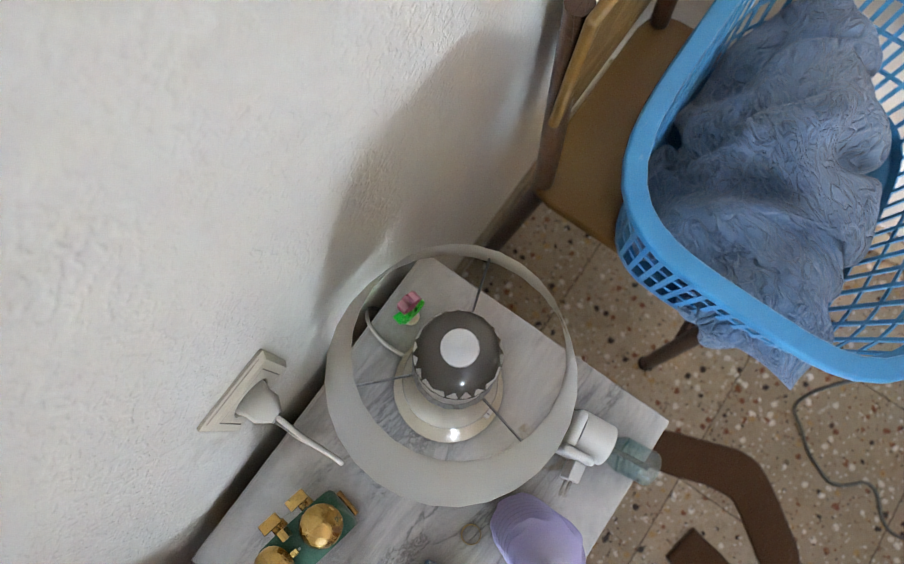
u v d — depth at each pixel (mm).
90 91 195
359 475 669
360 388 692
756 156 721
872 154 727
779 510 1188
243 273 379
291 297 483
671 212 768
